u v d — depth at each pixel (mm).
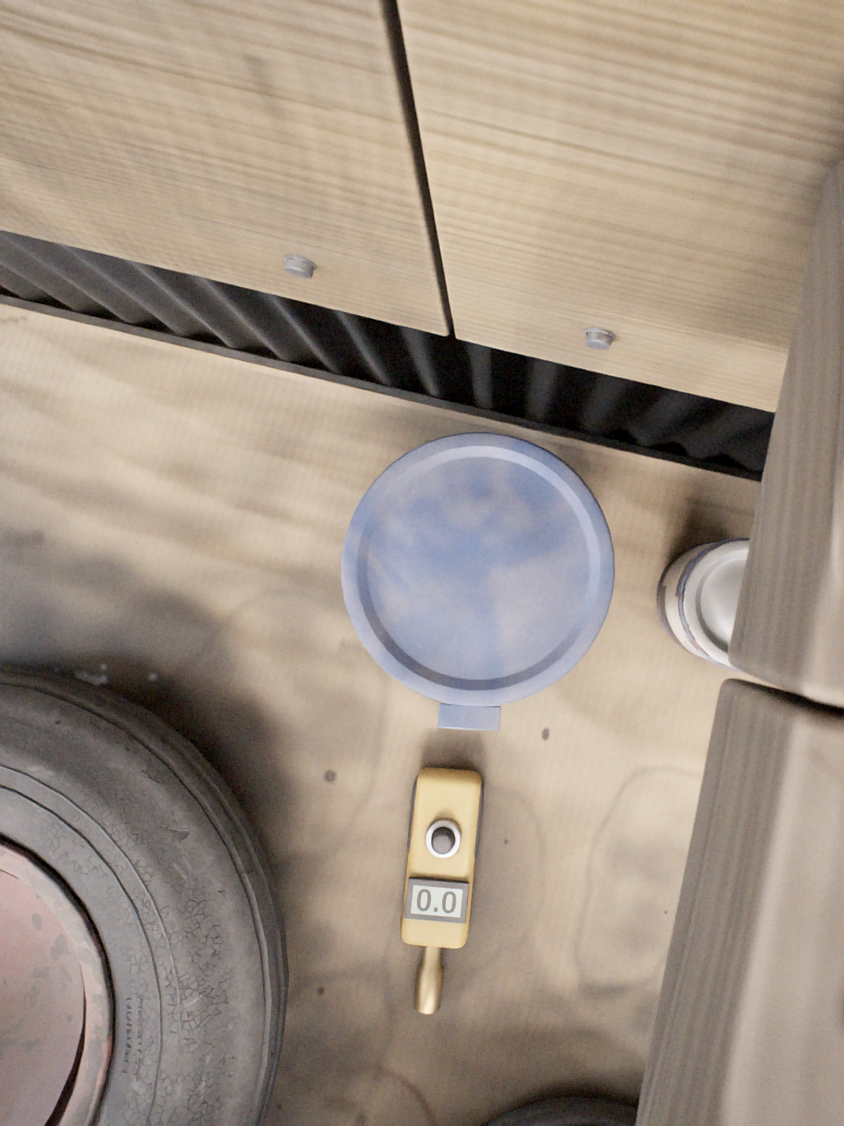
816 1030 119
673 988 151
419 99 198
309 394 553
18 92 246
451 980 512
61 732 448
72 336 555
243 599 537
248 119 228
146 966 424
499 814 524
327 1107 503
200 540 540
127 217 334
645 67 167
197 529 541
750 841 131
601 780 528
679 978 149
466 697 434
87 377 552
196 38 194
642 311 301
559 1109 477
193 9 183
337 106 210
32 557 536
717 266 249
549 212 240
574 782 528
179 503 543
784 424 164
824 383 147
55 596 534
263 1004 445
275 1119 501
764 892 122
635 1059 509
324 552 541
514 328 356
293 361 1146
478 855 521
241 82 209
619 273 271
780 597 143
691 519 549
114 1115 419
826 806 123
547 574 446
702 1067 129
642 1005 513
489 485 452
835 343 146
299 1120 502
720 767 153
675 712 534
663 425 992
